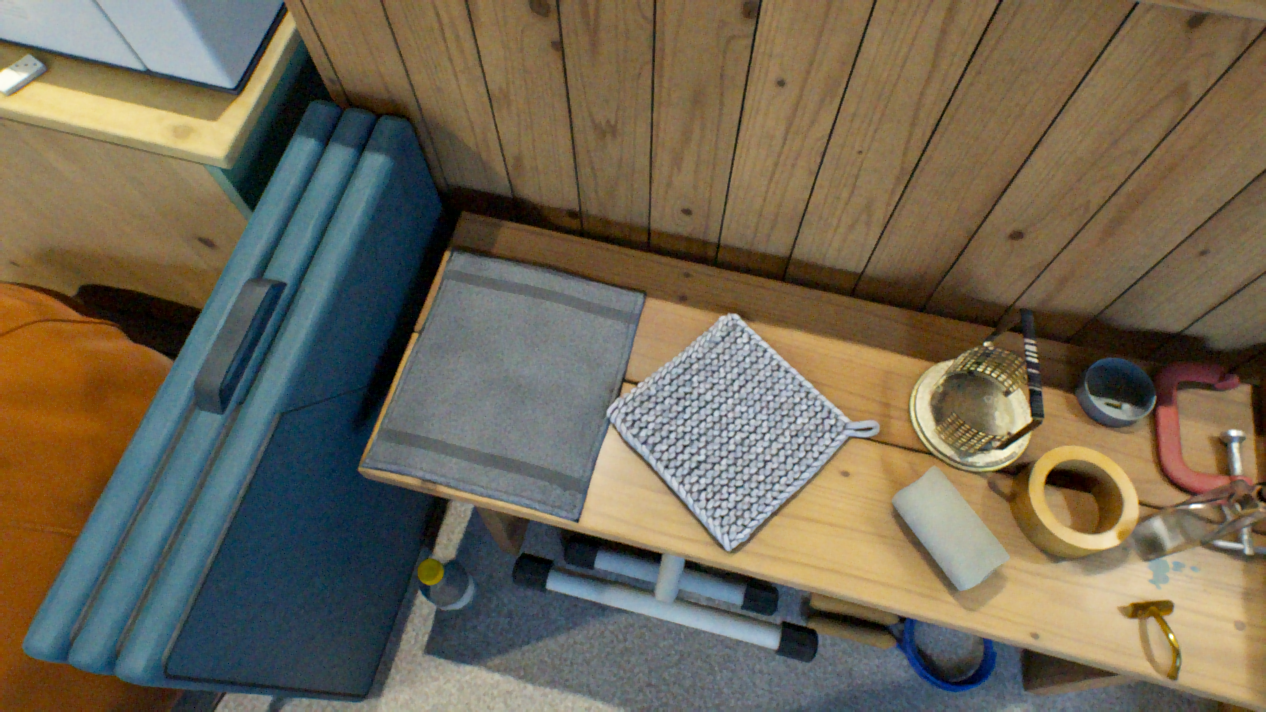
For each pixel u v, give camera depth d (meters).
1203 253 0.850
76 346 1.064
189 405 0.795
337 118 0.935
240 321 0.797
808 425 0.915
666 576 1.149
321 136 0.919
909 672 1.259
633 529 0.881
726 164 0.905
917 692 1.248
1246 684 0.827
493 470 0.902
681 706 1.237
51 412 0.983
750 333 0.961
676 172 0.940
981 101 0.740
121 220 1.090
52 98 0.902
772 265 1.066
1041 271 0.941
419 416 0.926
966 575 0.818
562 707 1.236
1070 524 0.887
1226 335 0.965
